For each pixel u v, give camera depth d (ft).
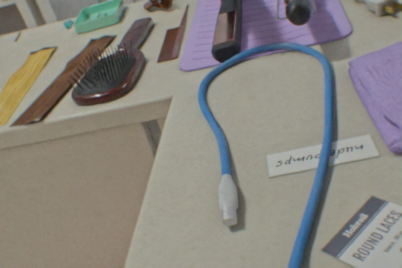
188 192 1.222
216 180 1.233
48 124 1.816
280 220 1.054
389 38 1.635
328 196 1.077
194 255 1.035
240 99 1.555
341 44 1.693
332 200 1.063
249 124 1.415
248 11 2.202
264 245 1.006
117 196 2.030
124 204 2.050
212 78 1.739
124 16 2.704
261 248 1.001
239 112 1.488
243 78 1.674
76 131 1.823
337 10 1.935
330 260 0.929
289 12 1.565
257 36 1.929
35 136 1.850
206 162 1.311
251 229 1.055
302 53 1.715
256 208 1.106
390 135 1.157
